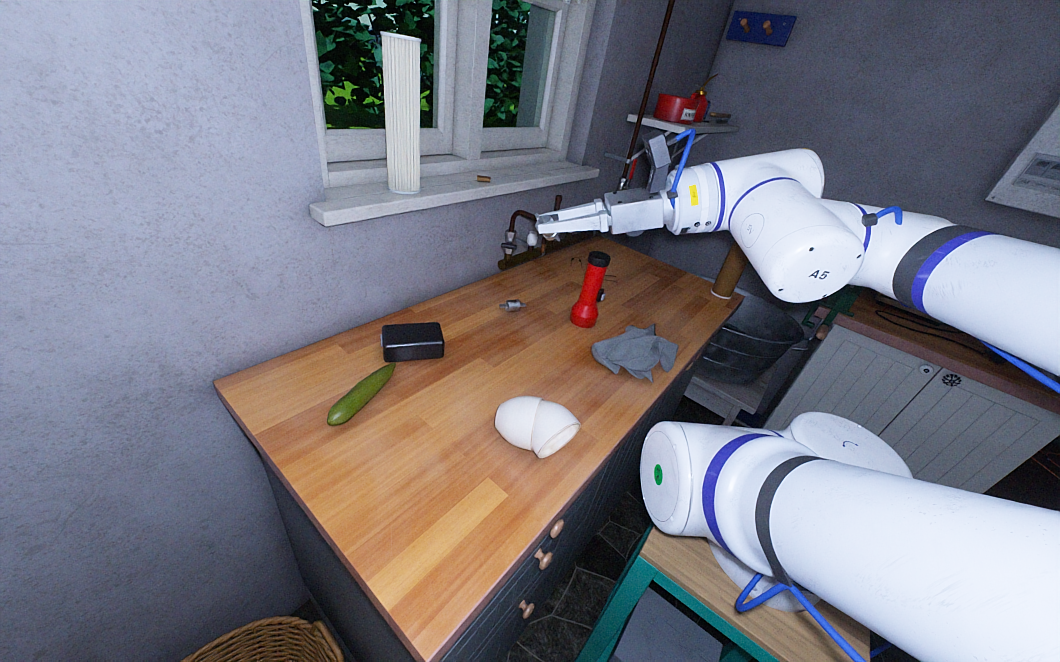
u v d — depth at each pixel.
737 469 0.464
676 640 1.016
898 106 1.354
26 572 0.593
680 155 1.824
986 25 1.185
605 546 1.445
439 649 0.425
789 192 0.490
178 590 0.813
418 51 0.667
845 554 0.318
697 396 1.702
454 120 0.939
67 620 0.671
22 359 0.487
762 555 0.427
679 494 0.531
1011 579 0.227
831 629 0.341
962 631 0.241
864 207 0.486
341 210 0.660
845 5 1.350
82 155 0.450
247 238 0.616
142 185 0.499
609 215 0.589
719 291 1.245
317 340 0.796
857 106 1.417
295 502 0.746
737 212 0.536
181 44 0.469
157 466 0.669
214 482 0.764
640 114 1.197
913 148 1.367
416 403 0.701
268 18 0.518
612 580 1.352
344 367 0.746
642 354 0.868
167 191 0.519
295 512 0.786
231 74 0.515
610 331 0.990
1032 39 1.144
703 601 0.653
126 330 0.553
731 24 1.542
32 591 0.611
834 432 0.599
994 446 1.229
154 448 0.652
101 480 0.614
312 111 0.605
